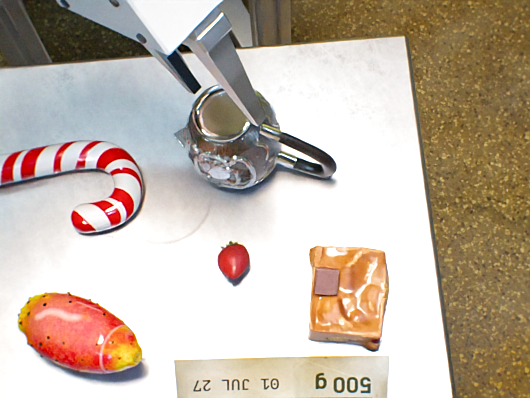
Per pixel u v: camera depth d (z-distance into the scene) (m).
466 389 1.510
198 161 0.737
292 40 1.683
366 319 0.729
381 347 0.746
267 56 0.817
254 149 0.728
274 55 0.817
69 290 0.760
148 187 0.784
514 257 1.570
